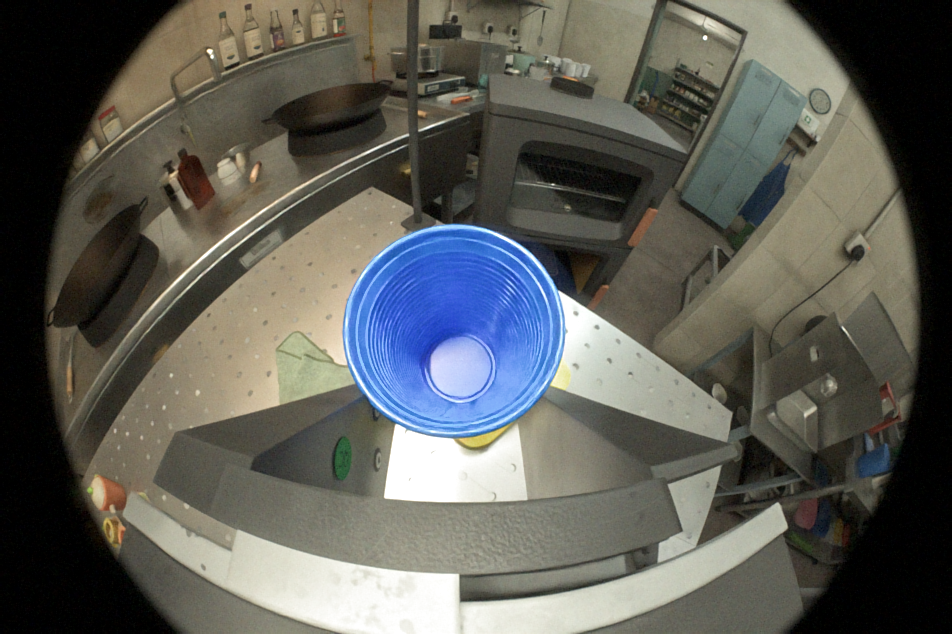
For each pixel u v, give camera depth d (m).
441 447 0.379
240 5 0.372
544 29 1.881
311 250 0.556
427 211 1.855
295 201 0.606
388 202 0.666
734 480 0.859
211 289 0.501
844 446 0.653
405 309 0.120
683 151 0.609
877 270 0.329
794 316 0.720
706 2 0.981
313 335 0.449
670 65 4.608
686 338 1.203
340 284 0.514
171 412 0.313
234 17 0.396
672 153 0.608
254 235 0.550
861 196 0.292
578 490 0.051
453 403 0.145
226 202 0.608
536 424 0.088
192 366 0.372
